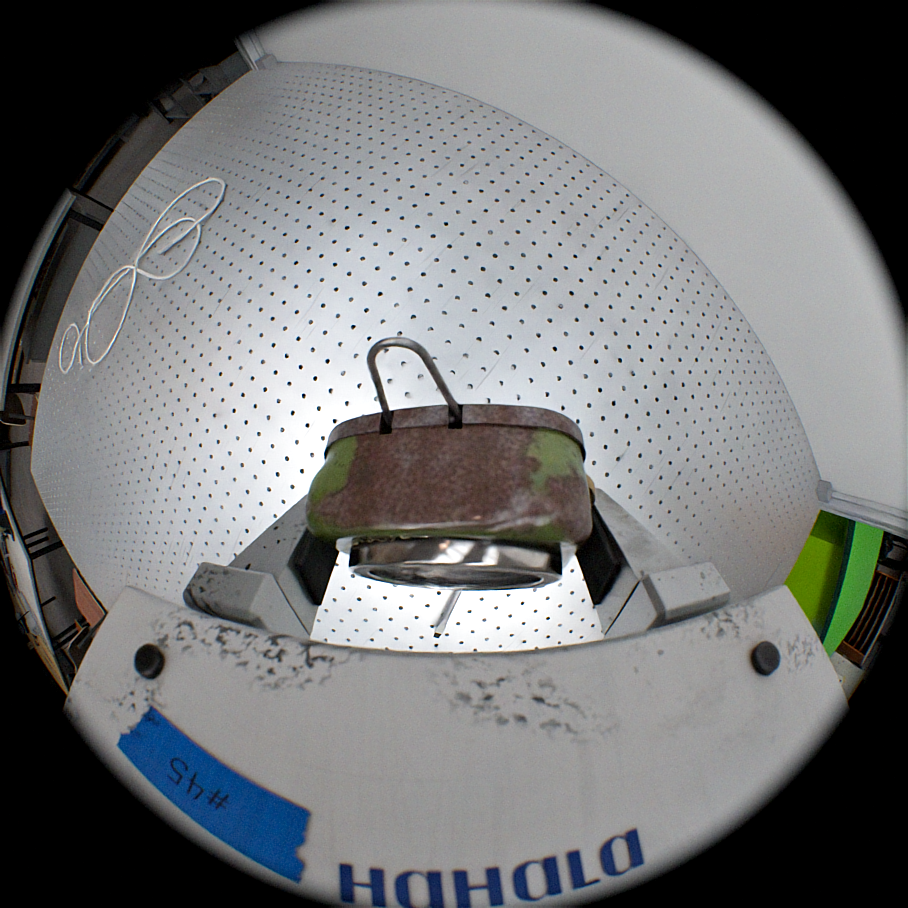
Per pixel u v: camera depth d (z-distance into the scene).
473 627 0.396
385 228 0.331
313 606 0.074
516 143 0.320
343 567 0.378
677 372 0.367
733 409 0.377
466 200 0.329
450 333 0.351
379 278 0.339
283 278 0.335
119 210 0.271
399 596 0.386
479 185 0.327
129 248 0.295
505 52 0.180
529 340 0.355
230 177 0.298
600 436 0.372
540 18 0.098
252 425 0.352
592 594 0.076
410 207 0.328
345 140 0.305
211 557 0.370
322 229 0.326
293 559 0.066
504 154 0.320
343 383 0.352
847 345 0.187
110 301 0.306
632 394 0.368
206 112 0.253
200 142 0.272
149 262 0.306
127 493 0.352
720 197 0.220
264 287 0.332
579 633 0.406
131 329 0.320
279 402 0.358
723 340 0.364
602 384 0.365
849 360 0.197
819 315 0.211
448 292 0.345
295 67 0.254
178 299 0.322
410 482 0.059
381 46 0.208
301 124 0.292
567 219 0.337
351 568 0.068
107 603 0.375
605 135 0.257
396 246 0.335
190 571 0.372
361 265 0.336
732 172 0.172
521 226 0.337
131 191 0.267
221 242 0.316
